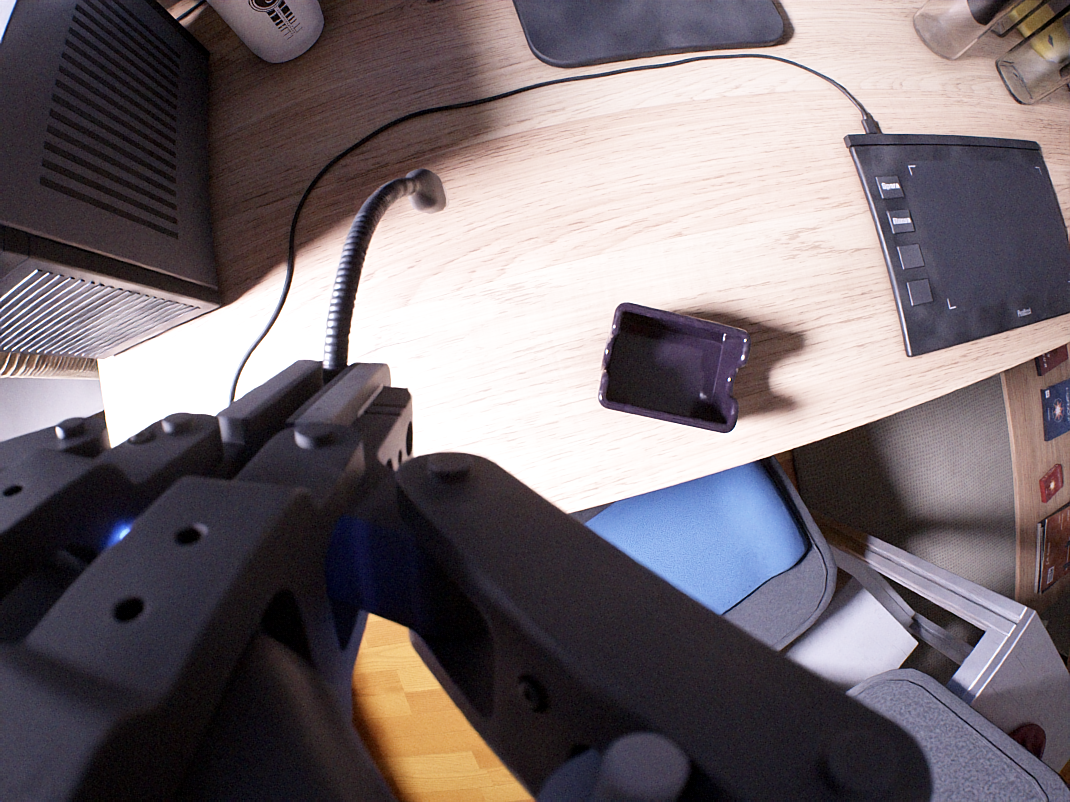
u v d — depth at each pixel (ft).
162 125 0.969
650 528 2.030
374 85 1.212
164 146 0.979
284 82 1.219
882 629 2.720
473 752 3.640
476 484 0.182
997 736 0.925
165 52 0.956
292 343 1.222
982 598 1.485
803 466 3.532
